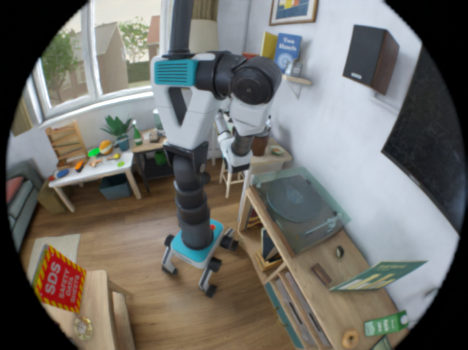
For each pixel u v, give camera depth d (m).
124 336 0.547
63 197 1.089
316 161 0.925
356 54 0.360
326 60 0.650
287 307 0.705
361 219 0.668
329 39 0.573
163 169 1.629
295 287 0.624
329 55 0.619
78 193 1.438
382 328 0.283
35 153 0.997
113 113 1.307
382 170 0.535
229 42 1.285
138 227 1.301
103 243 1.101
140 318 0.747
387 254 0.514
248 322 0.846
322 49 0.641
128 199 1.516
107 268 0.952
